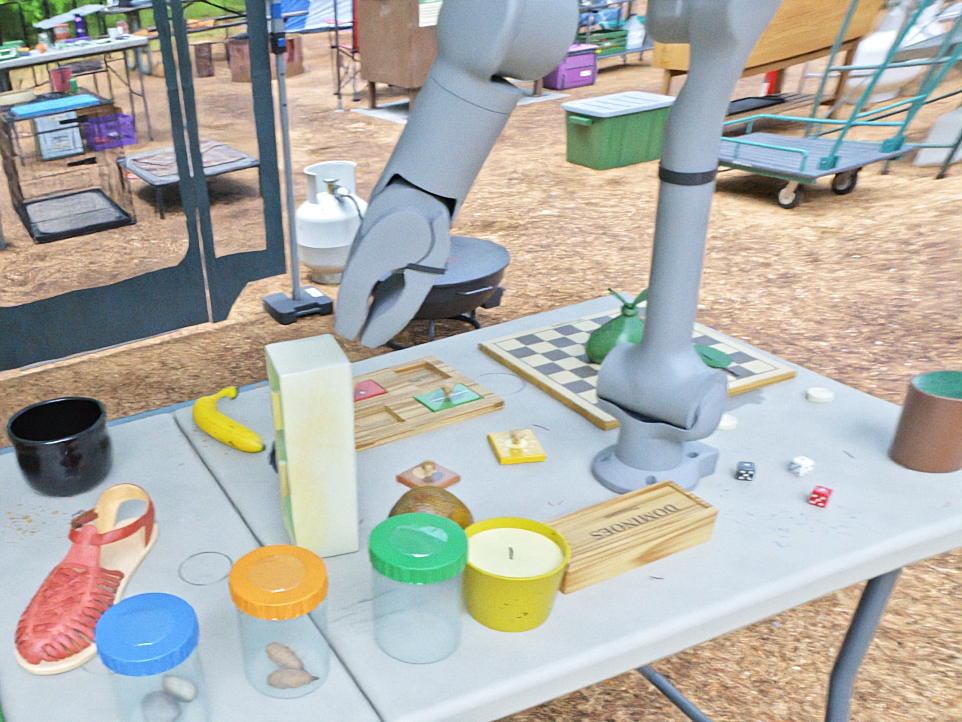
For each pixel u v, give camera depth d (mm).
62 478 992
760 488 874
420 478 951
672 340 809
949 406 817
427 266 639
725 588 759
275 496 974
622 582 783
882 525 803
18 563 926
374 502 939
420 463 978
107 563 891
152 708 689
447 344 1257
